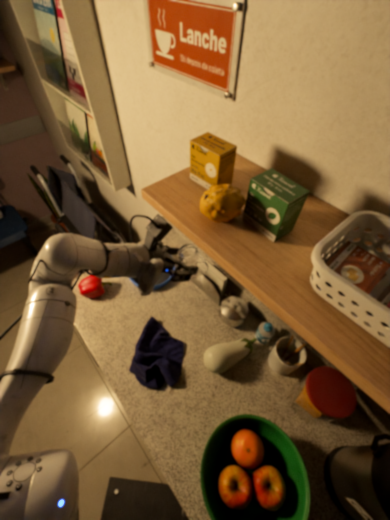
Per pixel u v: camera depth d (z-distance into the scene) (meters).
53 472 0.254
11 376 0.300
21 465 0.258
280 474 0.555
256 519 0.546
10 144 1.854
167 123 0.713
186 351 0.778
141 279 0.531
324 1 0.324
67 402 1.486
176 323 0.835
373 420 0.651
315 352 0.705
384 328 0.281
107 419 1.432
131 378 0.731
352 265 0.340
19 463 0.260
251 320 0.840
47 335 0.334
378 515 0.433
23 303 1.895
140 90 0.733
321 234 0.410
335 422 0.662
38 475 0.250
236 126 0.533
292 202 0.344
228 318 0.770
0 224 1.805
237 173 0.518
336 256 0.354
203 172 0.468
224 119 0.548
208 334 0.811
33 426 1.414
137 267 0.521
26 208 2.207
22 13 0.954
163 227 0.523
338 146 0.399
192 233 0.414
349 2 0.307
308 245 0.395
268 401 0.693
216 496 0.557
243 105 0.494
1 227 1.786
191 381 0.725
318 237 0.406
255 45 0.418
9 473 0.249
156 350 0.771
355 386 0.651
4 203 2.069
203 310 0.864
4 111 1.721
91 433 1.392
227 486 0.532
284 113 0.439
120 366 0.752
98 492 1.243
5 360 1.637
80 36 0.715
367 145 0.368
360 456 0.497
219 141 0.444
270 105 0.451
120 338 0.805
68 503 0.247
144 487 1.244
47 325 0.340
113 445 1.358
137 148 0.933
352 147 0.384
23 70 1.591
